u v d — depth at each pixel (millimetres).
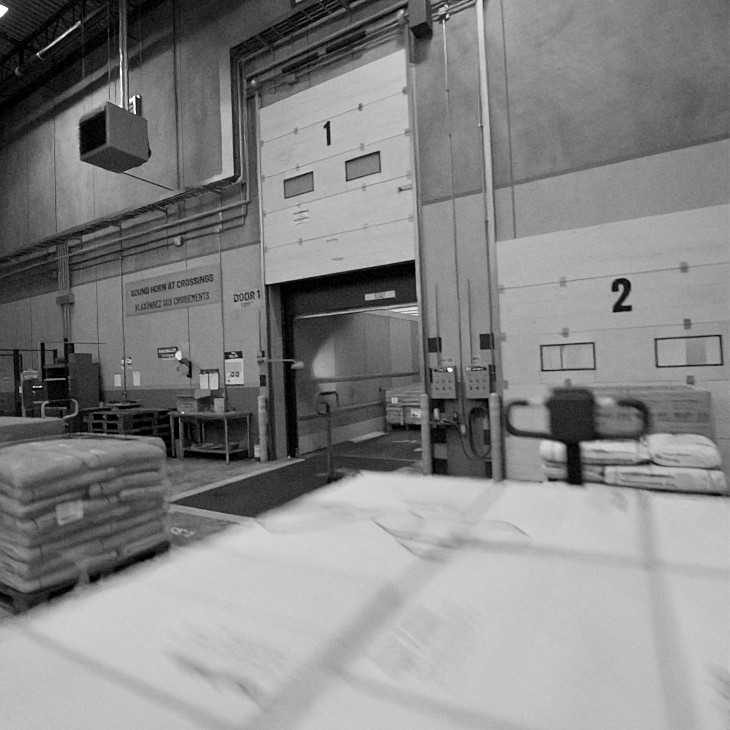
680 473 2957
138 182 9287
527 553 715
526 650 467
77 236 10230
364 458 7350
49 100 11035
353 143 6649
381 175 6427
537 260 5409
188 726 383
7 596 3027
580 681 416
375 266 6498
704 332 4609
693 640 468
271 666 458
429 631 510
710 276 4579
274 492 5504
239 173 7759
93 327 10131
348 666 454
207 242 8292
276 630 522
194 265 8470
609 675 422
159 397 9010
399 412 10433
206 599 604
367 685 430
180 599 607
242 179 7726
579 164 5242
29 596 2752
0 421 4310
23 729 385
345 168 6716
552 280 5328
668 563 649
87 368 9653
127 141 7289
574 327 5217
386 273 6780
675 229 4722
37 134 11328
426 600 581
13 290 11994
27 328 11631
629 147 4989
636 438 1441
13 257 11715
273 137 7396
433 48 6107
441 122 6064
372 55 6570
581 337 5182
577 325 5201
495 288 5640
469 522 859
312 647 486
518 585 611
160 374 8987
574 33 5245
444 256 6066
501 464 5522
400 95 6268
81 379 9535
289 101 7227
